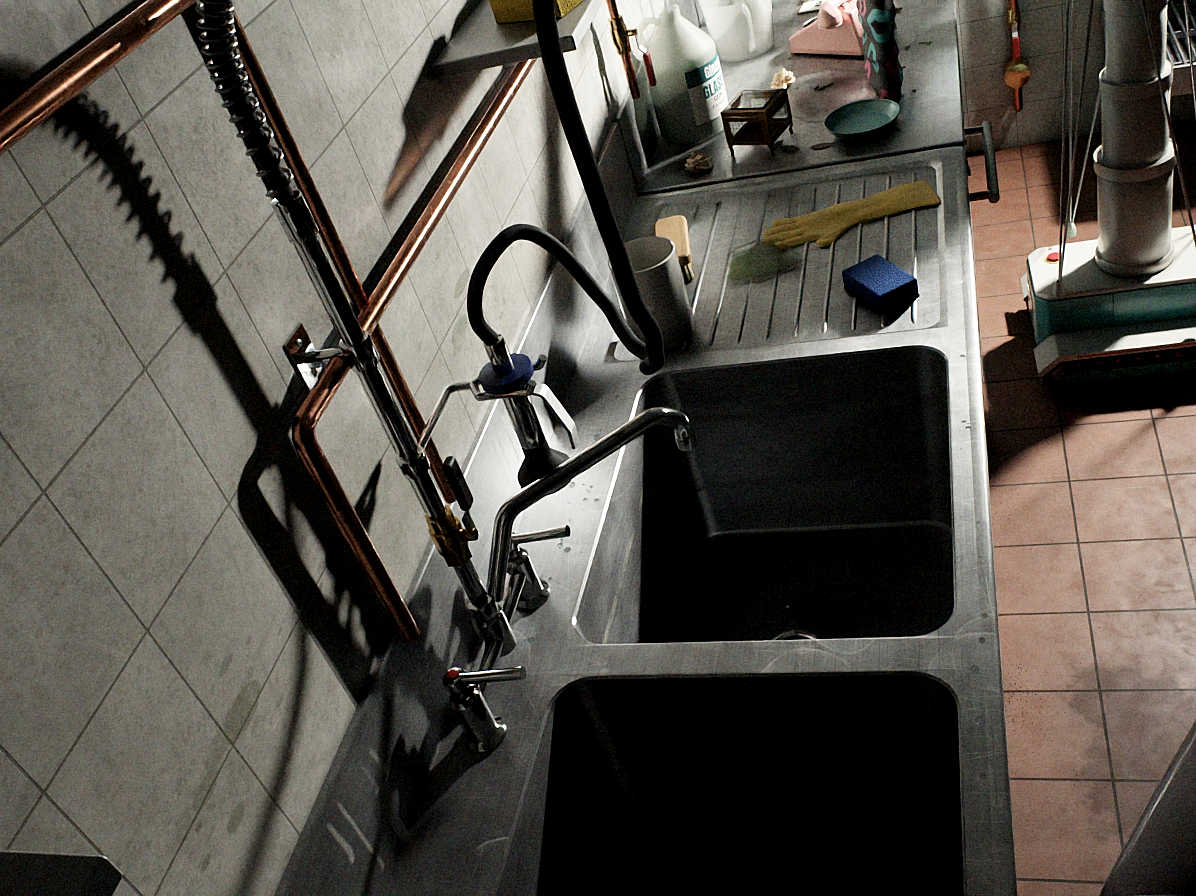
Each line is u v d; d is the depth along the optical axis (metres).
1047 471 2.686
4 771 0.785
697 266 2.053
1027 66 3.637
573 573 1.515
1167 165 2.590
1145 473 2.597
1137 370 2.786
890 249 1.921
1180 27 3.460
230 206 1.070
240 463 1.055
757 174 2.254
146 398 0.945
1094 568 2.431
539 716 1.343
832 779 1.389
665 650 1.367
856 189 2.109
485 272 1.218
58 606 0.841
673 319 1.841
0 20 0.832
